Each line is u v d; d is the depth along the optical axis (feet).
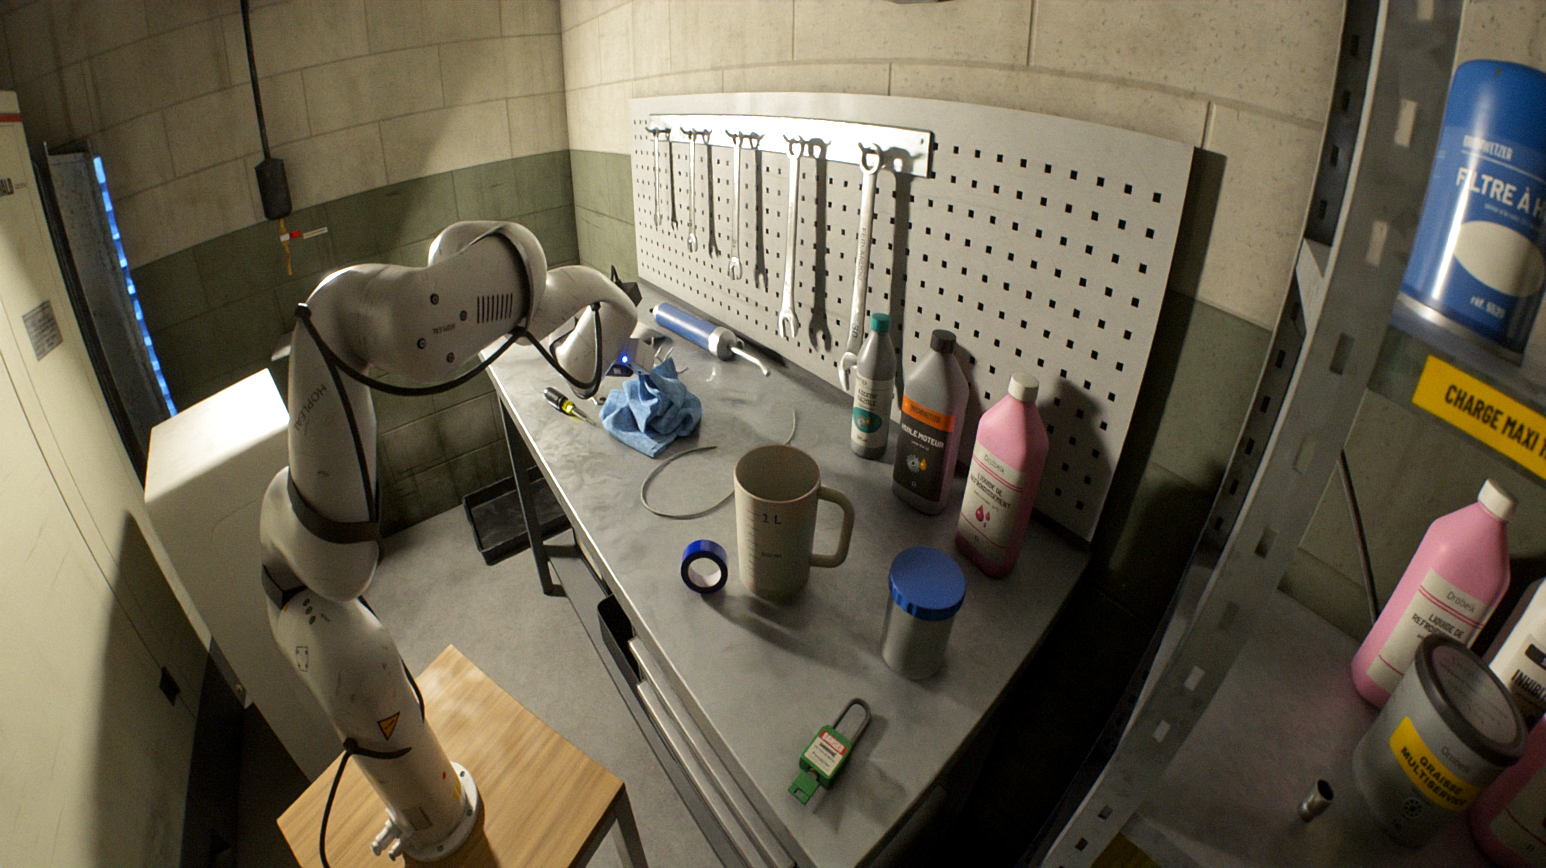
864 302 2.959
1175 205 1.624
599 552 2.410
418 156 5.440
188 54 3.393
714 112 3.818
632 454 3.048
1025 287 2.272
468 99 5.575
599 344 2.172
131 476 3.214
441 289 1.324
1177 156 1.564
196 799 2.872
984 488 2.175
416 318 1.263
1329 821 0.887
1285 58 1.175
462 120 5.622
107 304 3.301
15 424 1.796
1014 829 3.177
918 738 1.669
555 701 4.894
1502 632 0.750
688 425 3.190
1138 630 2.205
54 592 1.932
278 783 3.754
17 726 1.338
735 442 3.144
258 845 3.258
